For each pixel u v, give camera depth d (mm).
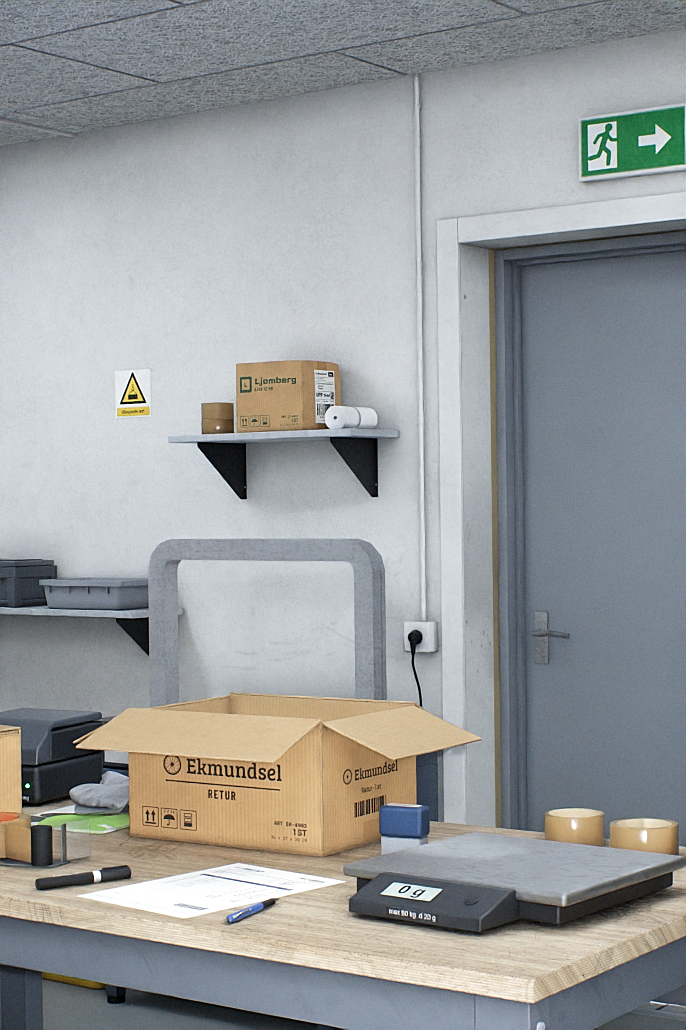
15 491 6262
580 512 5314
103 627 6037
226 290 5724
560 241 5218
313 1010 2205
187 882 2565
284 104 5586
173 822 2890
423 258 5305
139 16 4638
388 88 5367
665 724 5168
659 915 2320
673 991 5161
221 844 2842
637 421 5207
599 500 5279
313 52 5035
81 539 6089
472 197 5208
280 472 5611
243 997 2266
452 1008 2092
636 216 4901
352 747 2812
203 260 5775
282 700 3101
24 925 2483
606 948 2153
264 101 5630
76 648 6108
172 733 2805
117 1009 5223
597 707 5290
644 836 2662
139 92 5493
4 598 5993
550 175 5063
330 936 2233
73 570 6111
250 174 5664
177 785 2885
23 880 2592
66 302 6115
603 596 5275
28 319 6217
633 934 2220
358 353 5440
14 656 6274
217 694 5764
